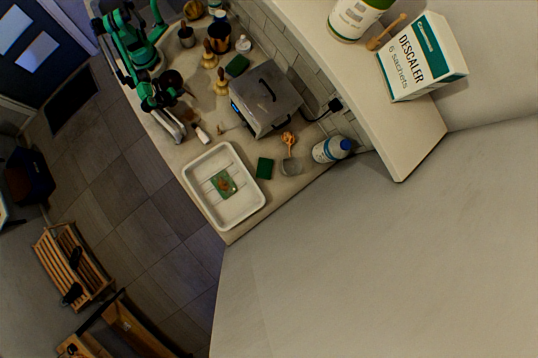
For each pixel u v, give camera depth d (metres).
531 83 0.180
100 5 0.649
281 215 0.739
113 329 1.263
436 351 0.105
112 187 1.453
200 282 1.628
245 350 0.231
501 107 0.257
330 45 0.334
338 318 0.202
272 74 0.658
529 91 0.191
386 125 0.359
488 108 0.284
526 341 0.058
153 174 1.544
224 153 0.813
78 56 1.204
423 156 0.381
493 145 0.245
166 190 1.570
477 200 0.198
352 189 0.521
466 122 0.348
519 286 0.091
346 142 0.675
